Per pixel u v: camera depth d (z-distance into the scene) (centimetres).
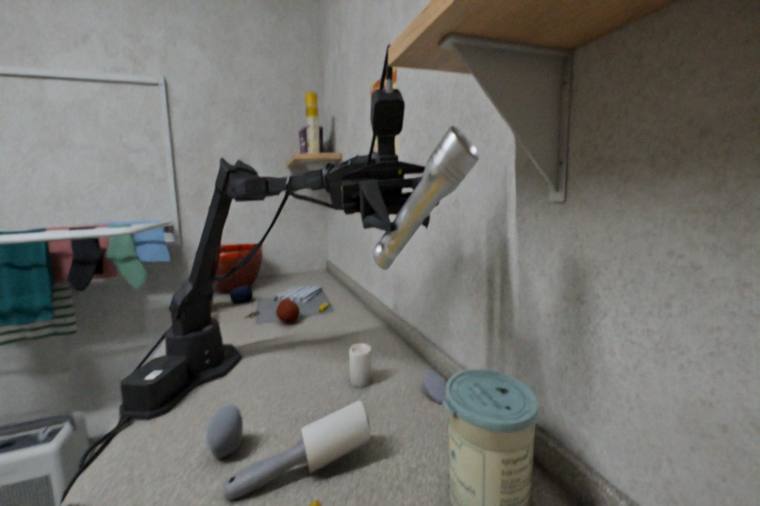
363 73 112.6
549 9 30.8
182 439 56.9
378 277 111.9
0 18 128.4
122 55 143.1
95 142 143.0
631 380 36.8
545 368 47.9
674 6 30.9
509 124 39.6
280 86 167.2
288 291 138.8
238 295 127.9
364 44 109.8
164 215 155.2
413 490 45.1
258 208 169.7
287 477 48.2
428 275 79.0
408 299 90.5
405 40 37.8
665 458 34.1
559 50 39.8
